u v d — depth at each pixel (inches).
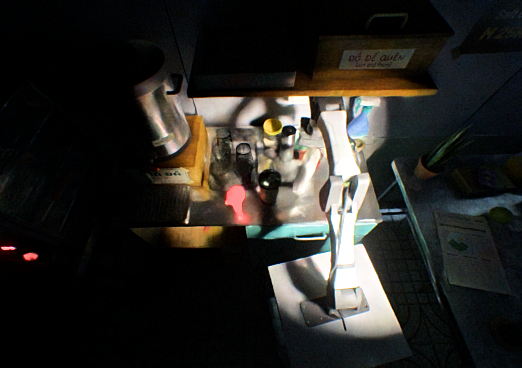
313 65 23.74
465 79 36.68
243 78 23.28
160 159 33.94
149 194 37.14
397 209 71.50
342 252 24.24
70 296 59.04
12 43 30.57
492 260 35.29
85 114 40.54
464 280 33.85
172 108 29.86
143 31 29.51
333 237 24.80
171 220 35.06
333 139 23.59
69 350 53.59
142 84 24.50
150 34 29.83
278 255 51.04
